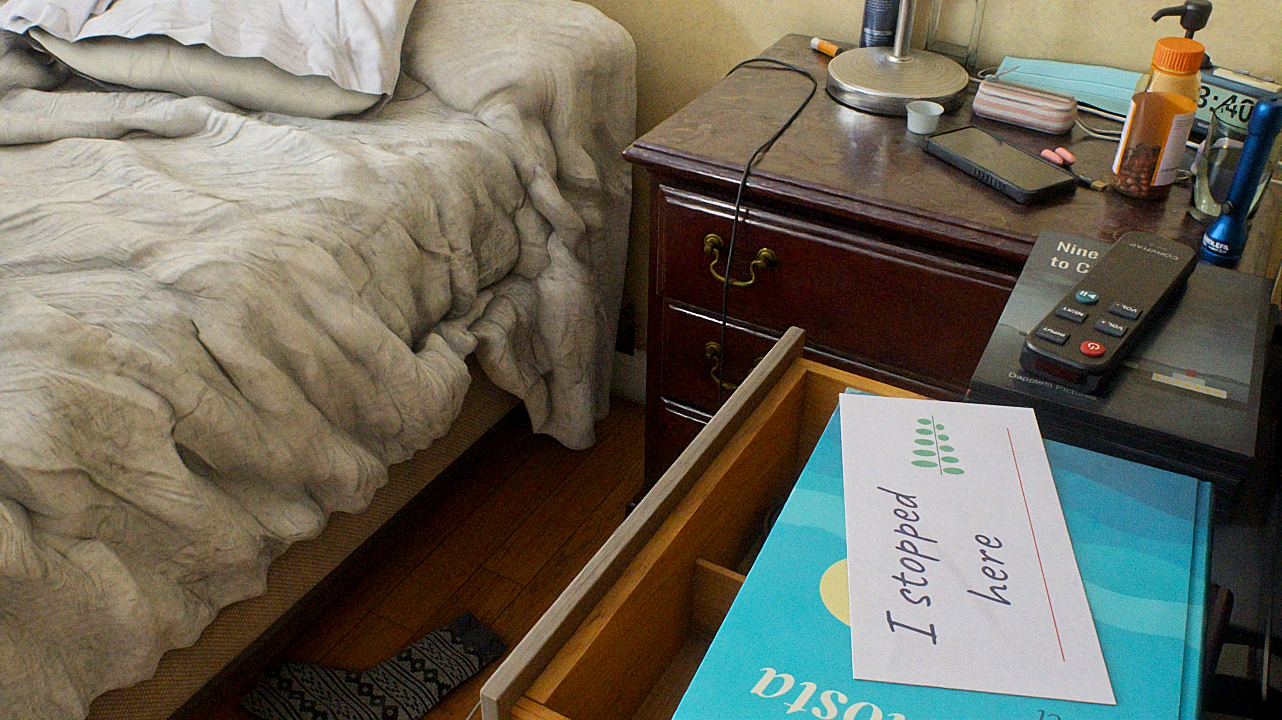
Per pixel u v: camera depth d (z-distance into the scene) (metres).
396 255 1.286
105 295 1.070
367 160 1.307
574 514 1.827
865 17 1.450
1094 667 0.378
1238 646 0.489
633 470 1.918
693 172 1.222
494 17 1.505
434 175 1.339
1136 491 0.453
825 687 0.371
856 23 1.530
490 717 0.584
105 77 1.399
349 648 1.593
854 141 1.258
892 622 0.393
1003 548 0.424
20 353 0.967
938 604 0.401
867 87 1.317
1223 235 1.028
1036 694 0.369
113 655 1.082
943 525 0.434
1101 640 0.389
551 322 1.550
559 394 1.656
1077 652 0.383
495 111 1.436
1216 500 0.558
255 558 1.165
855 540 0.427
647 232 1.887
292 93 1.381
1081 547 0.426
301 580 1.355
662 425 1.464
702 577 0.749
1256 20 1.294
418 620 1.637
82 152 1.291
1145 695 0.370
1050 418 0.578
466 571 1.719
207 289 1.091
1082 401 0.573
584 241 1.625
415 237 1.337
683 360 1.384
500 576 1.711
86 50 1.386
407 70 1.462
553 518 1.818
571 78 1.477
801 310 1.237
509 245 1.476
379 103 1.407
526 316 1.546
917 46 1.504
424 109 1.440
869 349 1.218
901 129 1.288
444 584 1.696
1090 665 0.379
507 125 1.437
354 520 1.413
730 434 0.774
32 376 0.958
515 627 1.629
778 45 1.514
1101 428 0.568
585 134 1.576
